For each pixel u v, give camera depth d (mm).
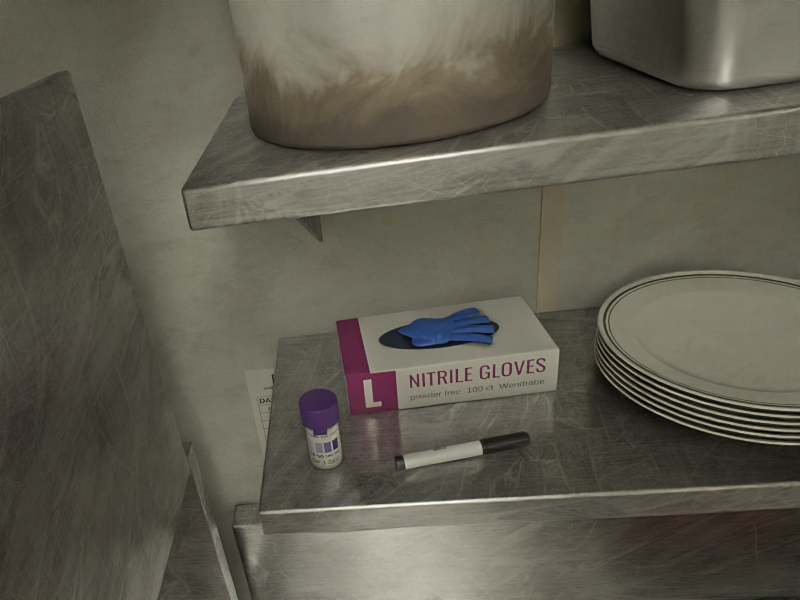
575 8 673
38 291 499
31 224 499
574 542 996
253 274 868
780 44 424
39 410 482
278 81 480
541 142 428
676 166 428
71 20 720
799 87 435
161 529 719
